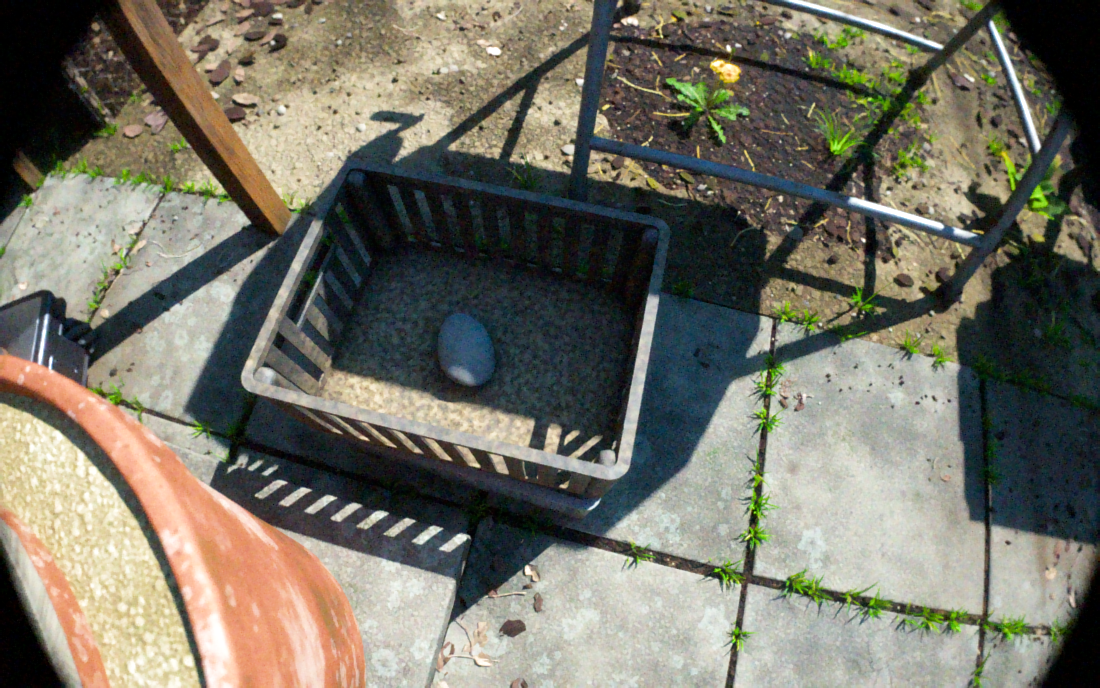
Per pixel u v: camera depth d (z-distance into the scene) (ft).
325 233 3.142
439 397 2.161
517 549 2.498
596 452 2.088
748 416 2.758
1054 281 3.162
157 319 2.912
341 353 2.226
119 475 0.875
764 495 2.561
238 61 3.758
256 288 2.992
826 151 3.446
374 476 2.611
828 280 3.086
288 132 3.482
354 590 1.903
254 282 3.007
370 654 1.822
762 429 2.751
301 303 2.980
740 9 4.051
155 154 3.396
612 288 2.357
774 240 3.182
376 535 1.978
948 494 2.612
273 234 3.111
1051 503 2.587
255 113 3.547
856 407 2.786
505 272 2.386
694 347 2.900
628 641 2.355
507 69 3.699
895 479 2.642
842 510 2.582
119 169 3.350
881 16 4.143
